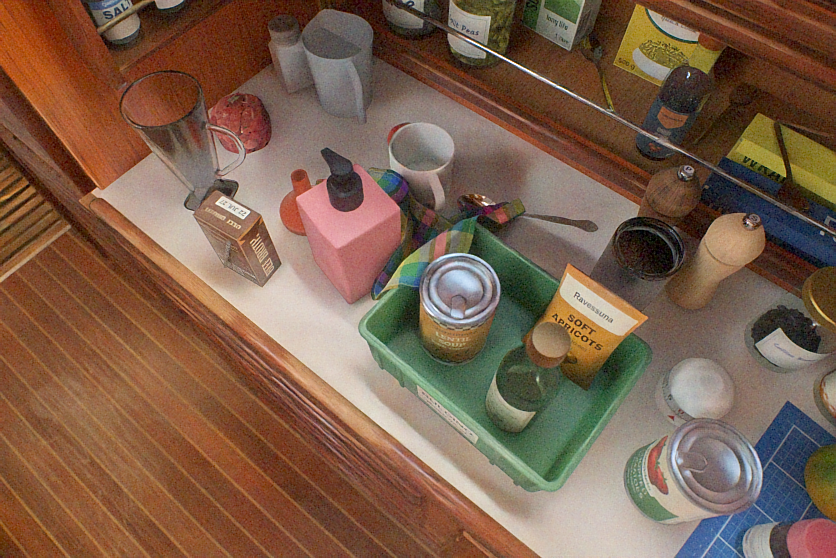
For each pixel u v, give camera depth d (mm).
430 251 565
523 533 517
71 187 908
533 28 836
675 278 619
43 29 538
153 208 691
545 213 693
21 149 1008
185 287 598
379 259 588
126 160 707
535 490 505
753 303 635
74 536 1321
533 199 703
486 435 477
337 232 524
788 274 607
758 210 618
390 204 542
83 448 1421
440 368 590
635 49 767
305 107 776
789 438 559
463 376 586
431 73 752
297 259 658
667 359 601
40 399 1481
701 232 645
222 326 626
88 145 650
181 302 788
